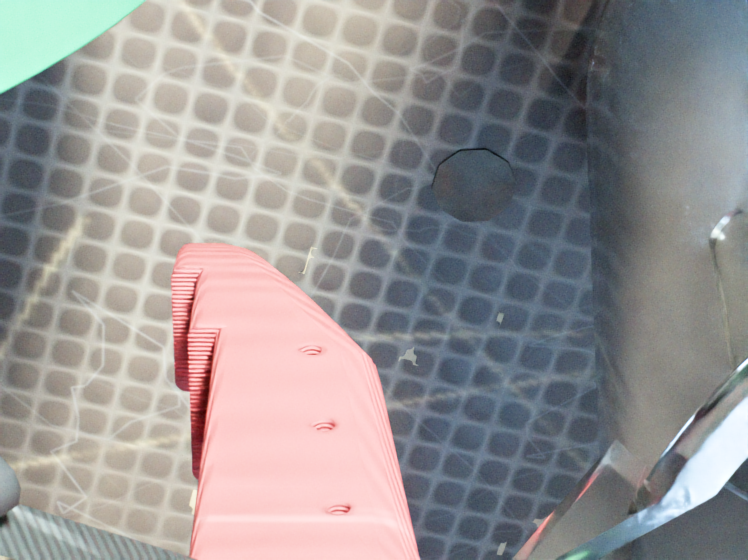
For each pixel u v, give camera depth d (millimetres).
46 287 275
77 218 270
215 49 259
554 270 280
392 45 261
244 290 160
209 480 137
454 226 275
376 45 261
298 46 260
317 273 277
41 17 152
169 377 284
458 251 277
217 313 156
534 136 269
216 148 266
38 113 262
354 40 260
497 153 270
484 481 297
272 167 268
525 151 270
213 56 260
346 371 150
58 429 287
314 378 148
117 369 283
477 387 289
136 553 117
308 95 263
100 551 114
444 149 269
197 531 132
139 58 259
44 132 263
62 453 289
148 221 271
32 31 151
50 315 277
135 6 162
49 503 293
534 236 277
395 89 264
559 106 267
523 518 301
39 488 292
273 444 141
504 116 267
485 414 291
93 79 260
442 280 279
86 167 266
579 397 291
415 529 301
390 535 132
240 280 161
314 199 271
